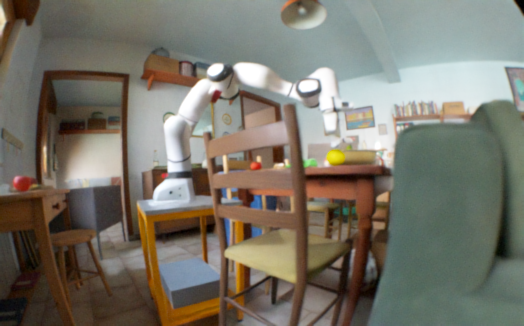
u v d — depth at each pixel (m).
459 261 0.122
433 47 1.296
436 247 0.149
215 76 0.770
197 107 0.866
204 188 2.472
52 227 1.637
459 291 0.116
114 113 4.325
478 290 0.096
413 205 0.176
